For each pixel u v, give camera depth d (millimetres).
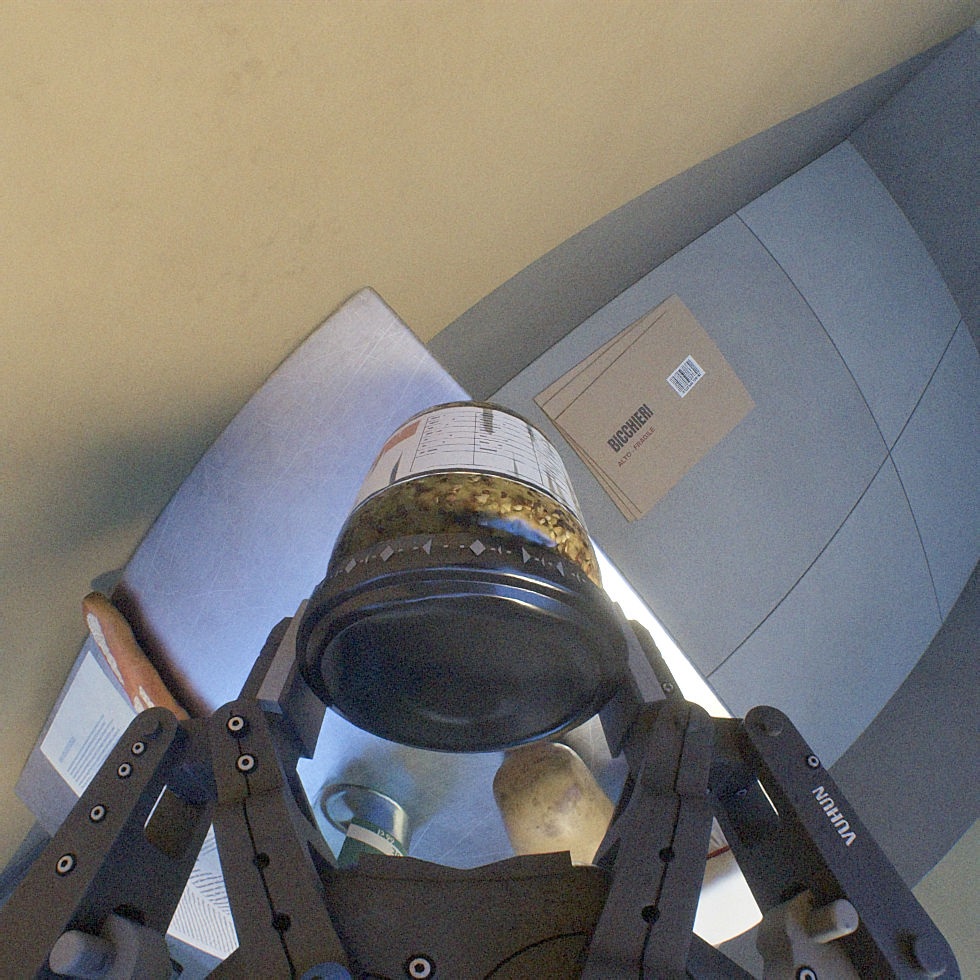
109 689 212
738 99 259
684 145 319
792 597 1117
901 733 1019
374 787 222
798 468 1086
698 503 1082
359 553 66
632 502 1051
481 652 68
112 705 213
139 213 78
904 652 1169
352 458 208
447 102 128
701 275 1034
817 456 1085
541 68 131
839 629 1137
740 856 52
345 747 220
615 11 106
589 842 155
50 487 123
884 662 1165
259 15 50
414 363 205
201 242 111
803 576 1115
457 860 230
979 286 902
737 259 1032
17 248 52
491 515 74
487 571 59
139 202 75
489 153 184
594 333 1040
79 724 214
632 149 273
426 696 75
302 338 232
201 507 206
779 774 50
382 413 206
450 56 101
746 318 1047
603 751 225
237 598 211
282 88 77
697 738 61
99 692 212
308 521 209
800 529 1100
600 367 1031
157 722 50
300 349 202
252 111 78
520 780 174
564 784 165
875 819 844
